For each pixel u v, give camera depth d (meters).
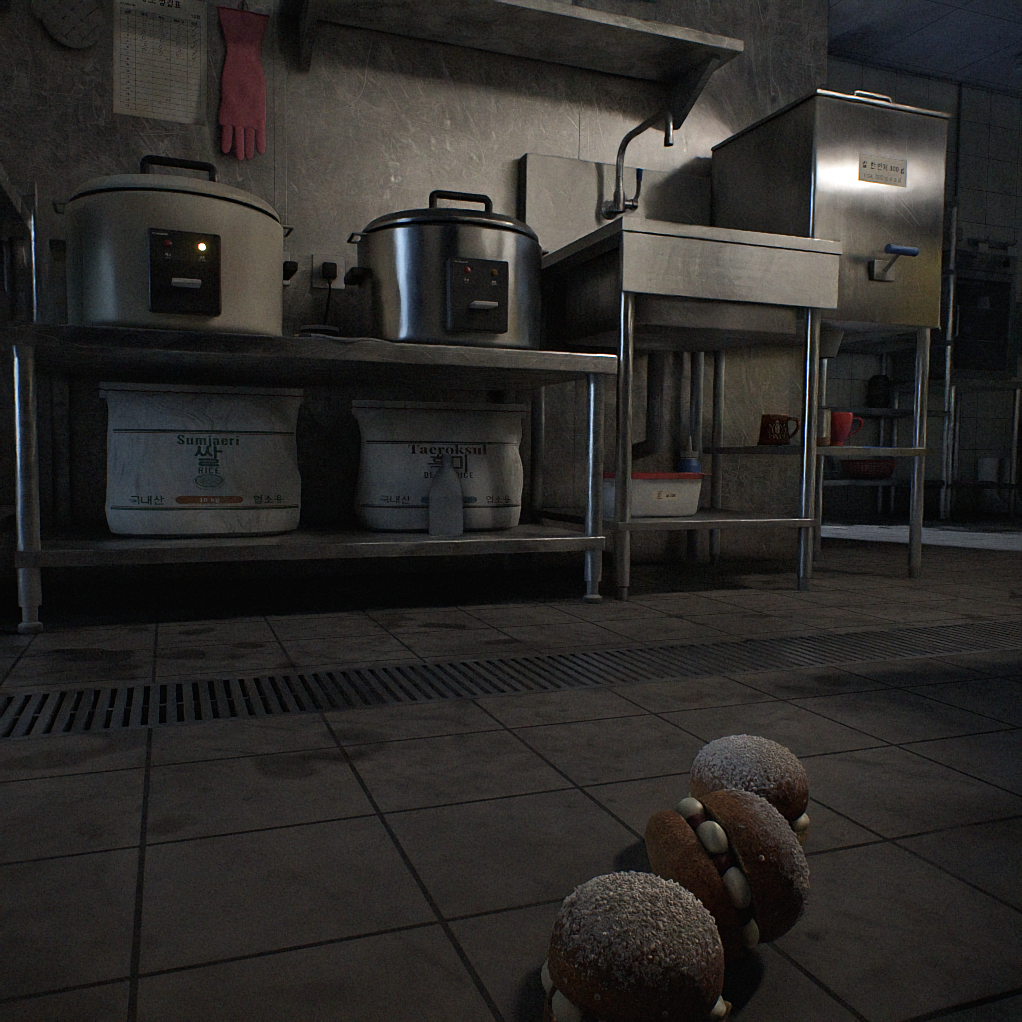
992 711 1.171
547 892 0.672
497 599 2.040
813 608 1.964
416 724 1.087
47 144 2.087
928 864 0.725
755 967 0.576
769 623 1.779
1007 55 5.061
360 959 0.580
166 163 1.784
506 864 0.717
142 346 1.615
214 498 1.834
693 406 2.670
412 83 2.380
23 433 1.571
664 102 2.648
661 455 2.721
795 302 2.119
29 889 0.668
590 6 2.544
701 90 2.532
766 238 2.076
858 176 2.303
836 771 0.939
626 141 2.445
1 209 1.795
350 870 0.704
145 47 2.146
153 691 1.222
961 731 1.083
